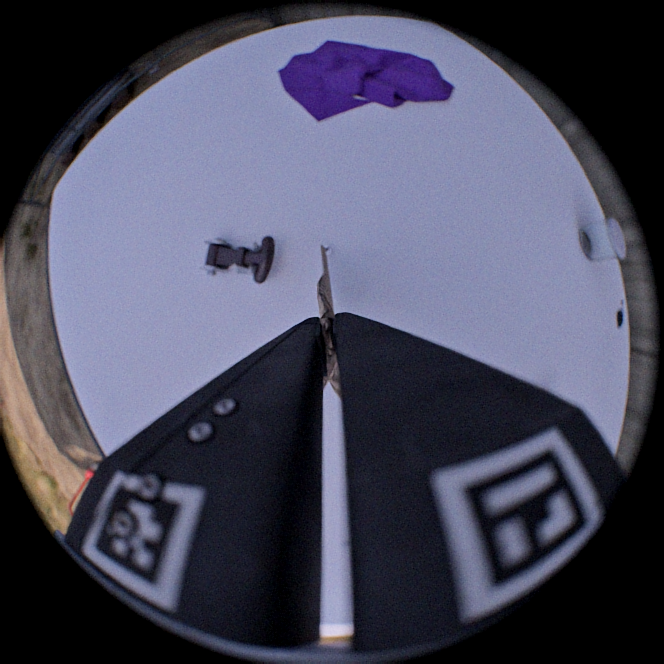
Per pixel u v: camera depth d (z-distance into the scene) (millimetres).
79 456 1420
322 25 240
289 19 679
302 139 299
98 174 314
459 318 318
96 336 353
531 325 312
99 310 346
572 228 282
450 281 313
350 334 72
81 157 307
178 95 287
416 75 240
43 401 1402
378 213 308
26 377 1415
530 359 318
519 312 311
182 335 341
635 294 260
